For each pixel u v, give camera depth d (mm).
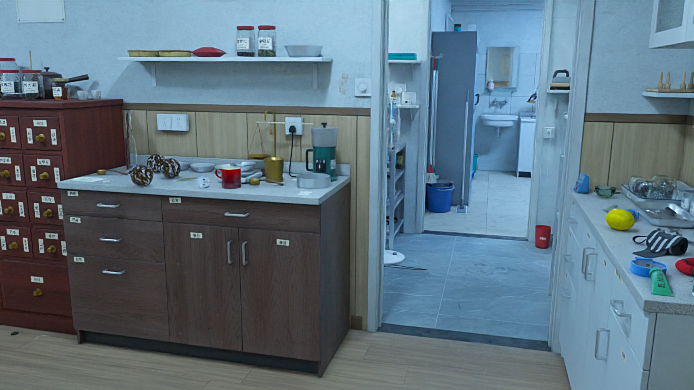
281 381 2571
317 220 2435
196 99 3067
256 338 2624
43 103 2744
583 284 2220
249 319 2613
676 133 2532
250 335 2629
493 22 7987
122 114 3190
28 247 2953
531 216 4731
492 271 4043
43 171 2837
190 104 3074
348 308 3061
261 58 2746
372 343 2943
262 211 2490
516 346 2919
